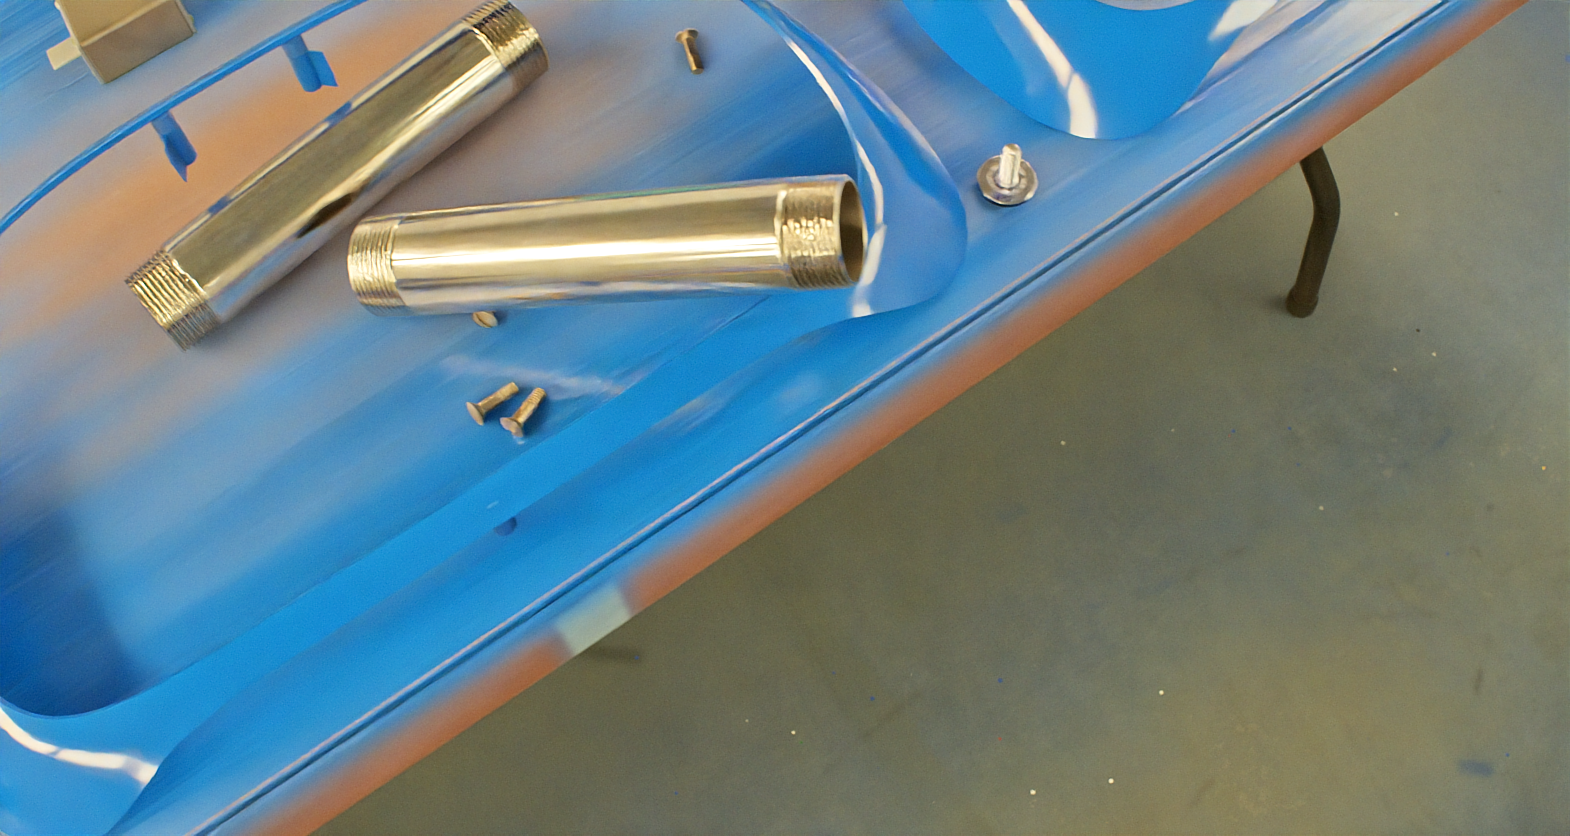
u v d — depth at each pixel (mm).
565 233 500
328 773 492
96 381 546
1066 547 1309
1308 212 1464
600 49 612
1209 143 583
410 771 1230
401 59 613
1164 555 1303
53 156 597
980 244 564
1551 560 1289
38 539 517
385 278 522
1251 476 1335
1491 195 1471
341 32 622
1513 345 1390
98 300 563
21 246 577
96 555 513
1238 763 1217
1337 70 601
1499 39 1566
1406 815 1190
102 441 535
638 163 585
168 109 528
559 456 494
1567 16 1583
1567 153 1494
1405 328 1401
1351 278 1428
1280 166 633
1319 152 1249
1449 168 1487
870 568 1305
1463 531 1305
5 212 585
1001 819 1202
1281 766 1214
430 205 578
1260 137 597
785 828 1203
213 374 546
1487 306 1411
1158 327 1407
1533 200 1467
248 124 600
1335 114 627
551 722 1248
